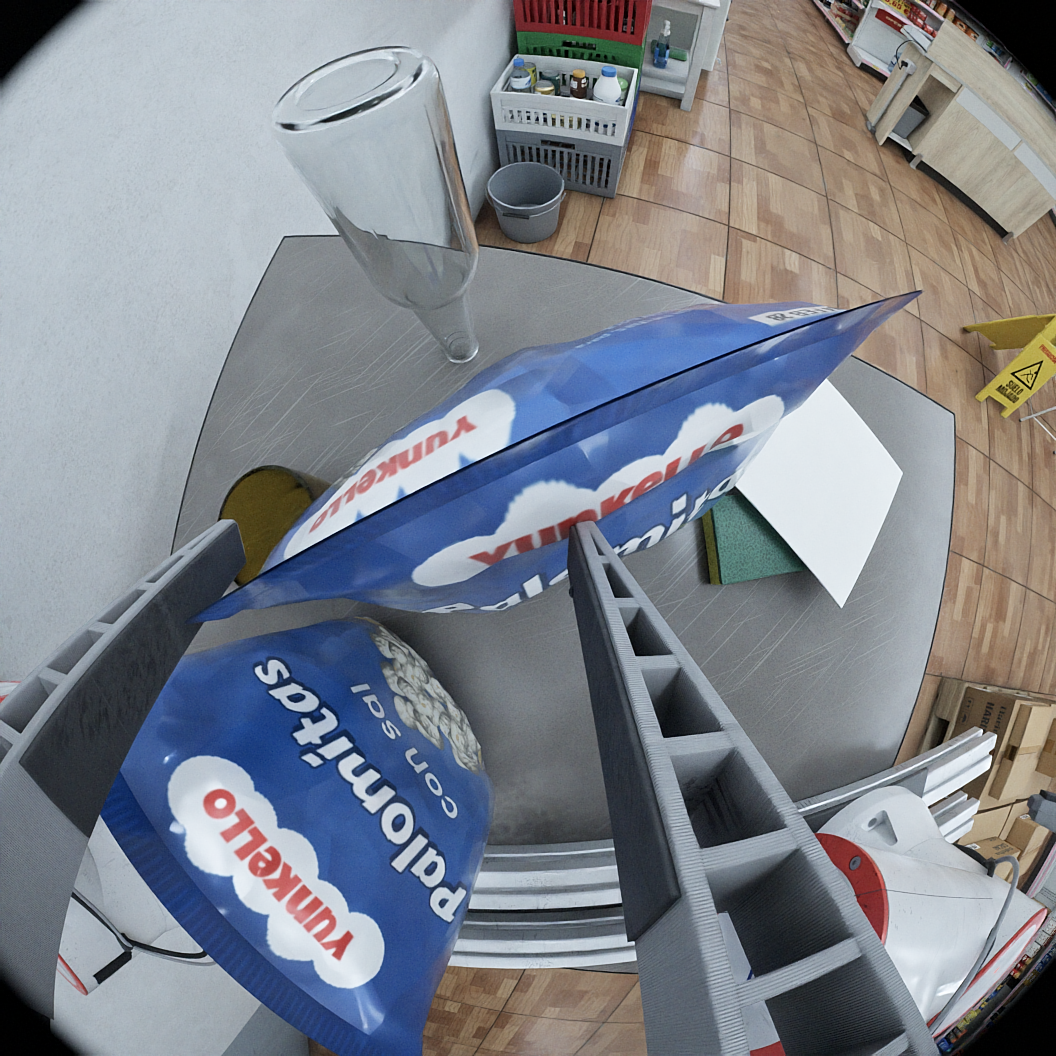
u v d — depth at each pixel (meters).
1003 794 0.647
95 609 0.402
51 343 0.256
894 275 1.247
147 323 0.386
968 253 1.221
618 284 0.330
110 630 0.054
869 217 1.268
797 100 1.330
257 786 0.113
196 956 0.193
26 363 0.231
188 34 0.164
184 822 0.089
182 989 0.422
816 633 0.303
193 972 0.490
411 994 0.098
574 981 1.154
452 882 0.151
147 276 0.354
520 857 0.290
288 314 0.347
